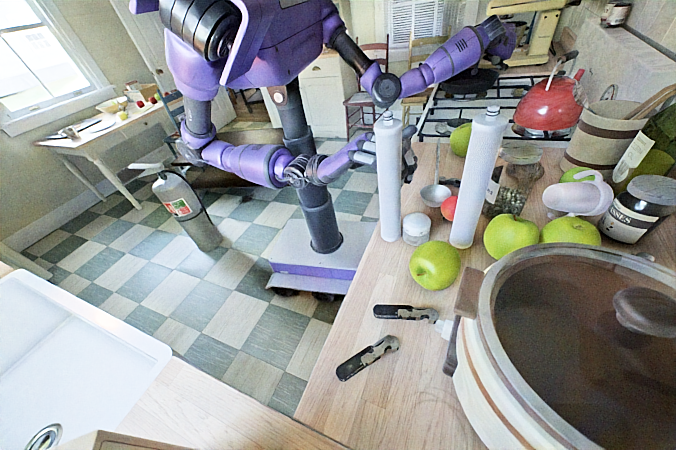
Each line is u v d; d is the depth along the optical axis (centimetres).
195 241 200.0
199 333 154.8
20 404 72.6
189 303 172.1
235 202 251.3
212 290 177.0
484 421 29.9
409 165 60.5
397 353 44.6
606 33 89.4
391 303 51.5
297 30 79.3
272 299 164.1
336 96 283.7
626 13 87.7
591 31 101.0
